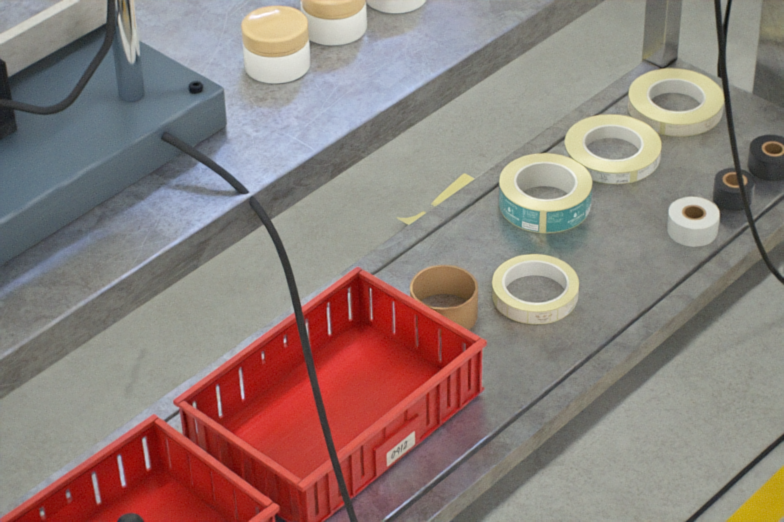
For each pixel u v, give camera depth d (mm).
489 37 1693
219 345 2566
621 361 2241
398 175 2840
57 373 2530
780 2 2571
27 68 1600
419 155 2876
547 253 2389
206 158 1530
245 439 2144
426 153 2879
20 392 2504
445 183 2823
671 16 2644
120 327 2597
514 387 2208
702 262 2374
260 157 1566
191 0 1751
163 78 1583
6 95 1507
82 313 1438
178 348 2563
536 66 3049
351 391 2199
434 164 2858
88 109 1552
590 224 2431
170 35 1707
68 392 2502
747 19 3143
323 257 2700
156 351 2559
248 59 1642
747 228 2433
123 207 1520
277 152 1571
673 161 2527
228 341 2571
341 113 1610
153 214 1513
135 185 1542
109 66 1599
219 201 1523
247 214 1538
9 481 2381
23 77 1590
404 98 1630
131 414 2469
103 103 1558
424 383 2098
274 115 1610
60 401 2489
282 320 2306
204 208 1517
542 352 2252
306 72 1658
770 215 2439
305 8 1677
